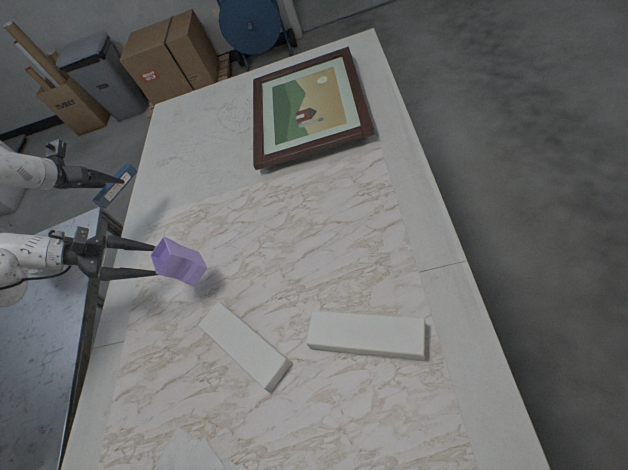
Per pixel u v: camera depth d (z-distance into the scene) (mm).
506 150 1998
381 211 1040
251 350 877
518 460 661
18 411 1069
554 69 2221
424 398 756
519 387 1392
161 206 1324
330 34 3174
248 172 1290
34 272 1372
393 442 729
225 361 925
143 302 1104
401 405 761
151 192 1385
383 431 744
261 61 3253
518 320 1520
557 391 1353
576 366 1378
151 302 1095
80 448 909
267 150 1253
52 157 929
